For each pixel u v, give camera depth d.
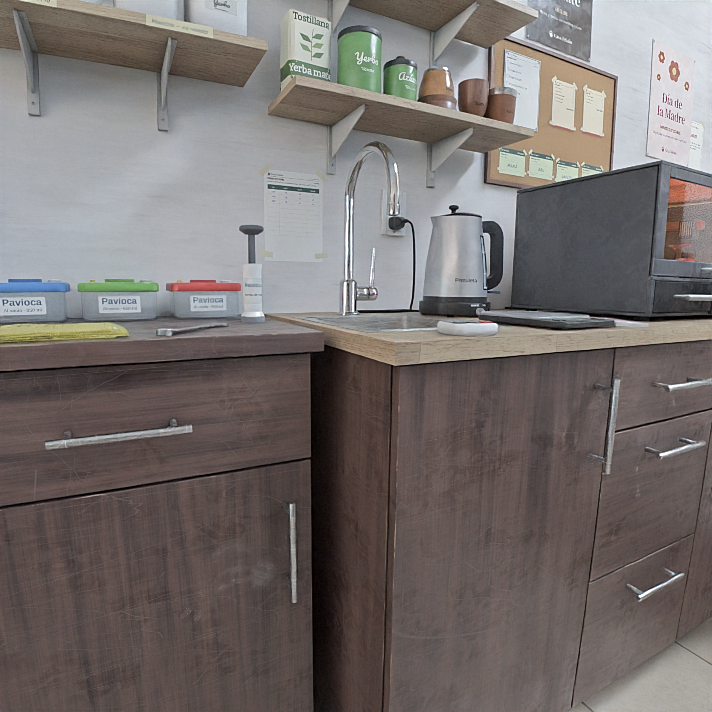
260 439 0.692
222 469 0.672
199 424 0.647
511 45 1.316
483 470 0.704
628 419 0.863
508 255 1.435
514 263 1.288
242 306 1.083
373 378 0.668
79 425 0.578
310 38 0.936
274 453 0.705
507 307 1.442
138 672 0.656
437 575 0.693
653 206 0.935
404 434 0.626
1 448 0.541
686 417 0.964
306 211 1.117
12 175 0.845
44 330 0.580
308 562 0.761
